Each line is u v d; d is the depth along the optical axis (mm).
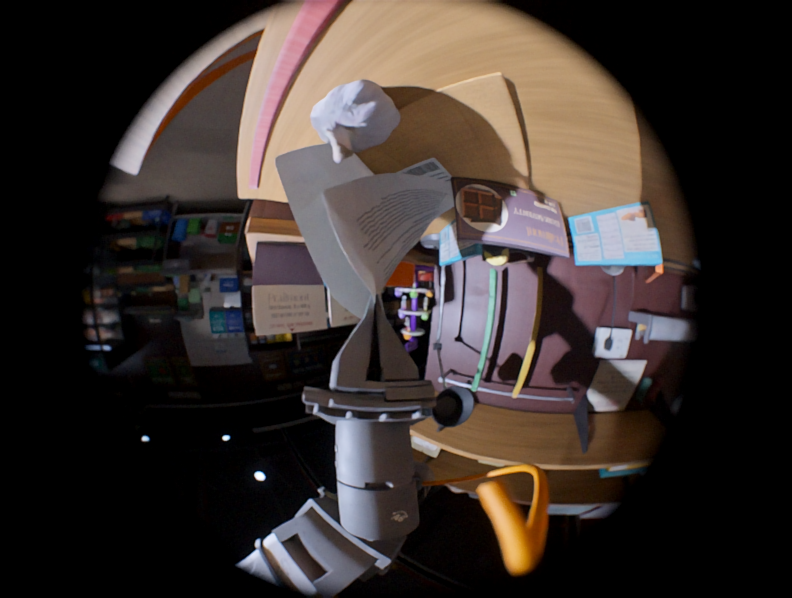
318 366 2493
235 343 1375
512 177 97
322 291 339
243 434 932
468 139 70
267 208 183
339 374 81
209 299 1039
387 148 100
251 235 179
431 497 580
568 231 135
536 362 298
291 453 1039
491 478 163
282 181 56
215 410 708
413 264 610
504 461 130
